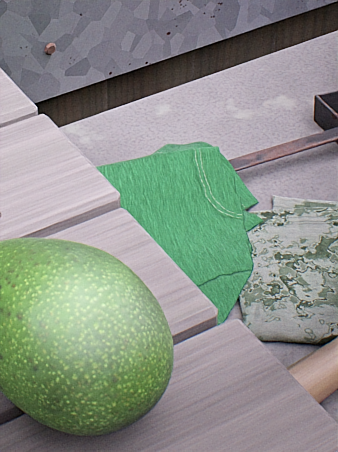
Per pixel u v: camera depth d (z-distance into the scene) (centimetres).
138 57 102.6
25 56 96.1
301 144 94.2
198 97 104.3
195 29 104.5
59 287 41.6
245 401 45.6
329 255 84.9
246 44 112.5
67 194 56.9
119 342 40.8
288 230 87.4
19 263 43.3
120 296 41.8
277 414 45.0
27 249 44.1
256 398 45.7
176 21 102.8
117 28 99.8
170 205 88.2
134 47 101.8
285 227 87.7
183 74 109.7
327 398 74.8
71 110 105.2
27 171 58.6
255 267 84.0
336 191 92.5
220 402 45.6
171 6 101.7
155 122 101.2
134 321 41.5
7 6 92.8
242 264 84.0
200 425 44.7
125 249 53.4
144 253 53.1
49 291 41.6
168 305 50.2
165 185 88.4
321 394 72.5
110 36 99.8
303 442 43.9
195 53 110.7
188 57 108.9
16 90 64.9
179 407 45.5
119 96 108.2
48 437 44.5
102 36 99.3
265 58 109.4
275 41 115.5
